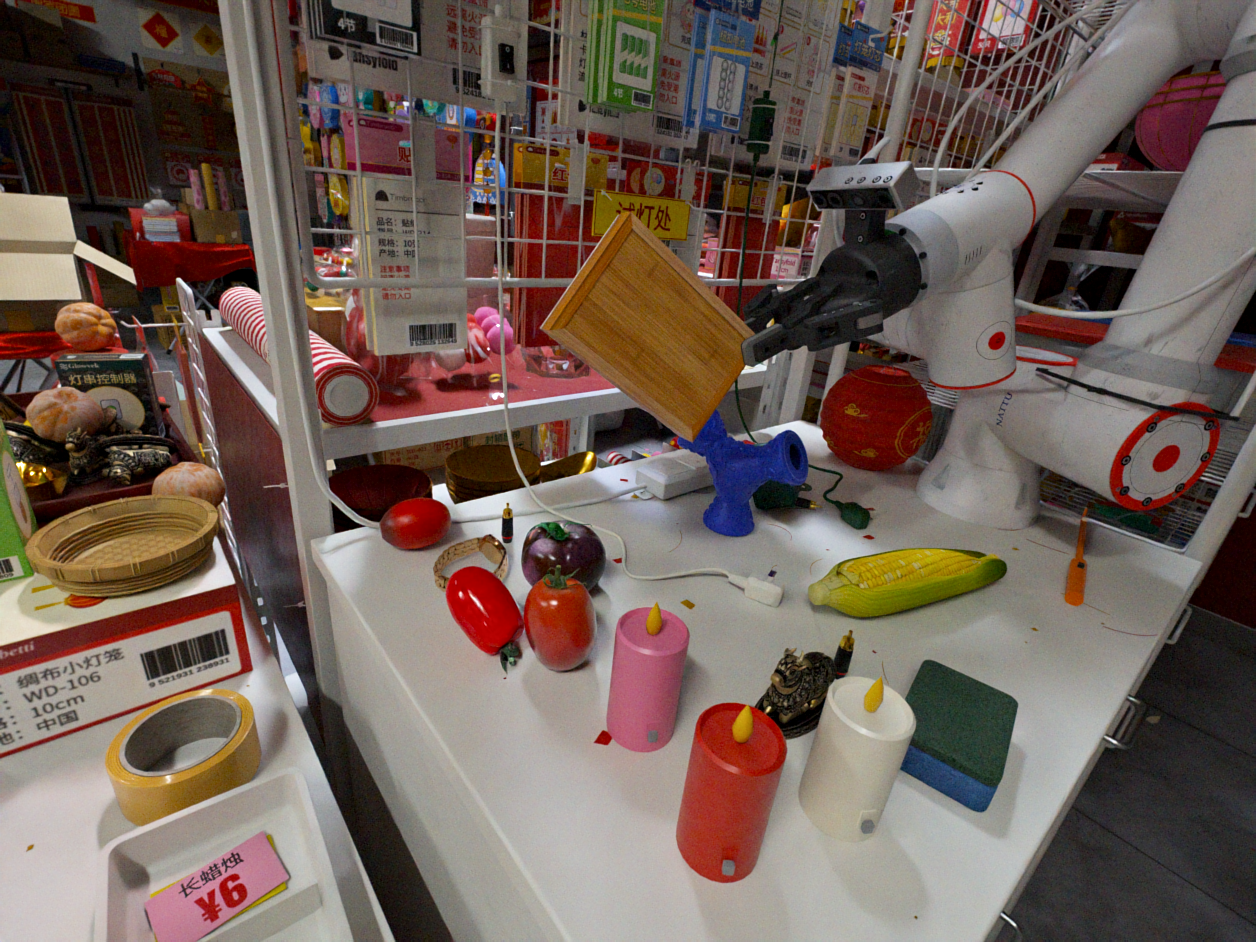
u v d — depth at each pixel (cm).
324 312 90.1
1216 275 52.3
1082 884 121.4
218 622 57.9
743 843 31.3
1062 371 68.0
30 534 58.2
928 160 112.5
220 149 585.2
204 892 42.1
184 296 109.1
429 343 65.6
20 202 176.7
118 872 41.7
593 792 37.0
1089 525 79.8
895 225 51.4
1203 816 138.9
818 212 121.6
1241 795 145.4
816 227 194.8
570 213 70.8
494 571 54.4
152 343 428.7
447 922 49.5
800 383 109.8
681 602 55.8
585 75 61.4
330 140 369.0
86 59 493.5
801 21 83.6
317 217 597.8
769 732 32.1
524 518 68.0
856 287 49.5
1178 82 73.5
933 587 55.6
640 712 38.5
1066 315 56.9
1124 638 56.8
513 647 46.6
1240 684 184.2
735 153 84.9
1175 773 149.9
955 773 38.0
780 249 122.6
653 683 37.5
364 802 68.3
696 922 30.7
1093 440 60.7
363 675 55.9
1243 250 53.2
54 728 52.3
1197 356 56.7
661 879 32.5
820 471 89.1
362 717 60.0
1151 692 177.2
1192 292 52.6
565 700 43.6
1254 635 198.0
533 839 33.9
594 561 52.5
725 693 45.7
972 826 37.1
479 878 40.4
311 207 652.5
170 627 55.3
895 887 33.2
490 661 46.6
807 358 108.1
